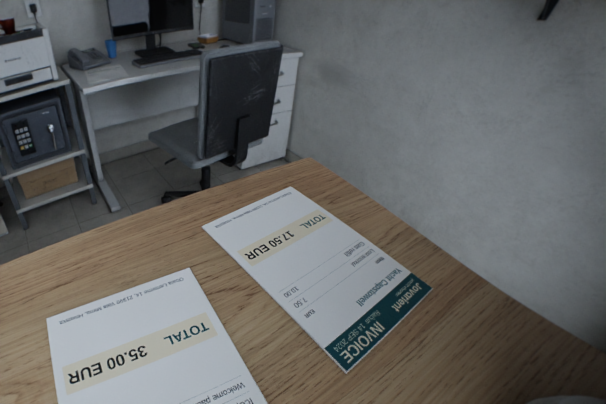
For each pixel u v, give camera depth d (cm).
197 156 142.6
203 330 27.0
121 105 203.4
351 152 176.8
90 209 199.5
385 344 25.1
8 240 183.7
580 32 86.0
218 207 39.0
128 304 29.2
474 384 22.0
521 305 26.7
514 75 100.2
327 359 24.6
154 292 30.1
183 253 33.8
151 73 149.3
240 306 28.7
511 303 26.9
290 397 22.8
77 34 178.3
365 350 24.6
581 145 92.5
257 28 181.4
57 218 195.3
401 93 136.8
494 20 100.2
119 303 29.4
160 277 31.6
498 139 109.5
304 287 29.6
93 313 28.7
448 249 141.0
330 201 39.1
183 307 28.7
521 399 21.0
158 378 24.2
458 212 131.3
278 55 121.1
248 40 188.4
